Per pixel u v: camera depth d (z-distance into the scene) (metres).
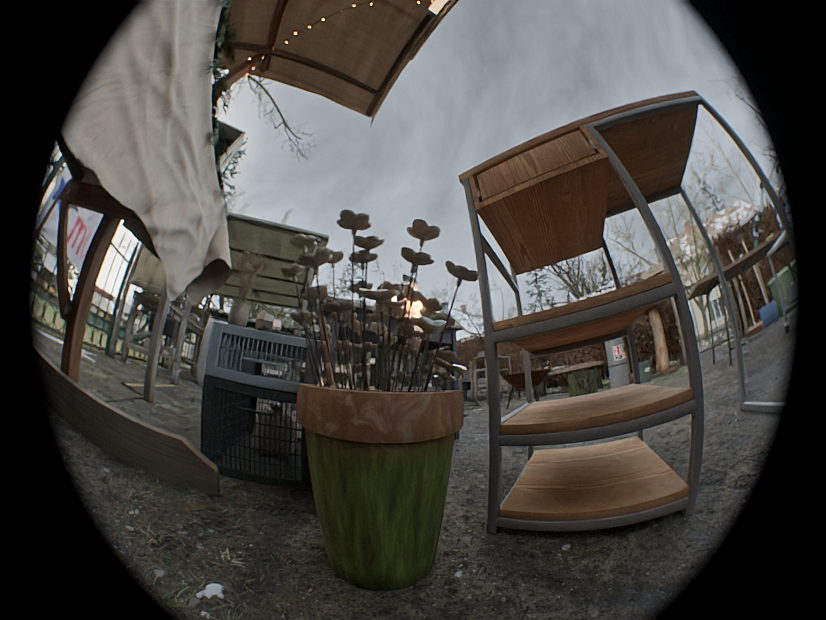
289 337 0.635
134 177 0.114
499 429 0.406
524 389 4.663
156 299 1.447
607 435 0.256
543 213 0.598
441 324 0.280
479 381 4.033
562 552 0.182
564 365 3.779
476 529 0.336
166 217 0.228
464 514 0.410
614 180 0.566
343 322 0.445
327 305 0.313
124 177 0.093
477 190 0.627
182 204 0.279
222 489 0.313
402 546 0.197
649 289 0.269
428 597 0.152
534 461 0.566
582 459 0.459
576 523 0.218
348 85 1.200
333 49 0.936
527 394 0.770
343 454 0.231
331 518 0.211
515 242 0.744
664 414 0.189
